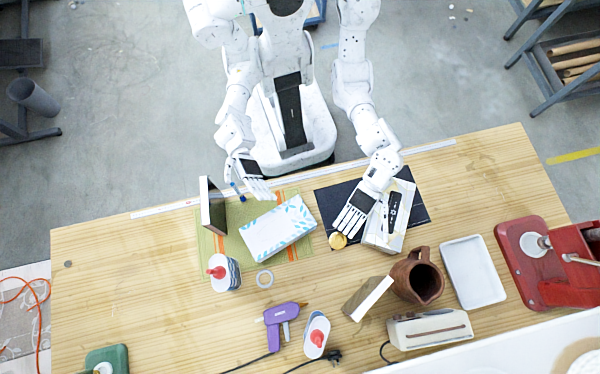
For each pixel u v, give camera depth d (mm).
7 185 2036
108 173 2060
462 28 2414
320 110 1770
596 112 2192
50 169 2069
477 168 1109
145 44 2373
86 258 1017
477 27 2417
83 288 989
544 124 2164
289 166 1739
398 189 989
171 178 2049
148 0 2503
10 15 2459
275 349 910
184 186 2032
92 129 2158
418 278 985
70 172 2063
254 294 983
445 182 1093
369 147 886
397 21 2436
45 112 2116
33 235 1938
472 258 1012
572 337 346
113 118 2183
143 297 981
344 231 963
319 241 1032
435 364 338
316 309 969
